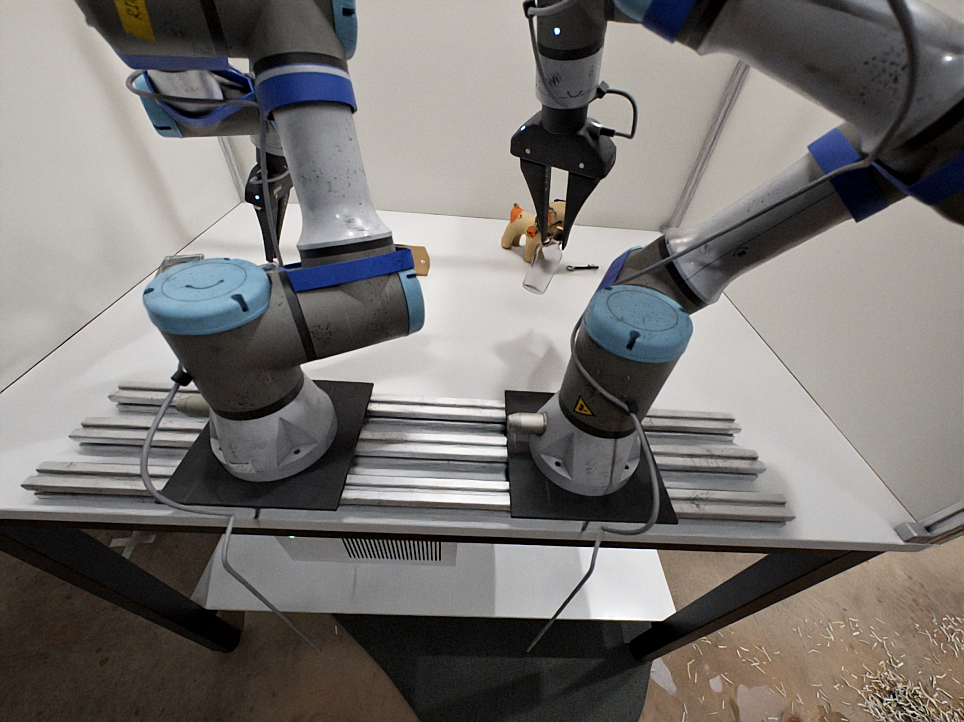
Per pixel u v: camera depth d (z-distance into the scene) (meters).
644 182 0.974
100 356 0.562
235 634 0.988
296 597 0.891
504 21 0.763
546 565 0.984
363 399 0.492
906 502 0.475
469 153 0.930
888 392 0.502
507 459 0.455
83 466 0.404
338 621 1.053
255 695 0.935
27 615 1.017
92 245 0.612
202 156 0.847
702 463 0.466
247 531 0.454
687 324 0.309
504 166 0.950
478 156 0.934
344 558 0.932
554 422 0.406
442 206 1.020
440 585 0.932
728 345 0.697
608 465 0.390
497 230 0.988
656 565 1.004
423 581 0.936
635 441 0.400
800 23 0.193
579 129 0.404
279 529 0.449
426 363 0.603
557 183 0.977
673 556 1.257
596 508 0.406
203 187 0.855
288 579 0.917
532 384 0.586
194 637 0.861
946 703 1.025
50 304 0.556
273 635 1.024
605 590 0.951
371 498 0.402
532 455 0.446
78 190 0.586
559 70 0.346
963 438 0.425
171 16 0.249
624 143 0.912
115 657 0.968
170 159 0.759
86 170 0.596
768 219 0.318
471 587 0.934
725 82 0.829
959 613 1.193
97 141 0.611
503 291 0.775
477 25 0.768
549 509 0.401
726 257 0.347
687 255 0.361
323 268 0.325
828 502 0.473
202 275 0.309
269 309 0.315
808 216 0.304
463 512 0.419
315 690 0.950
